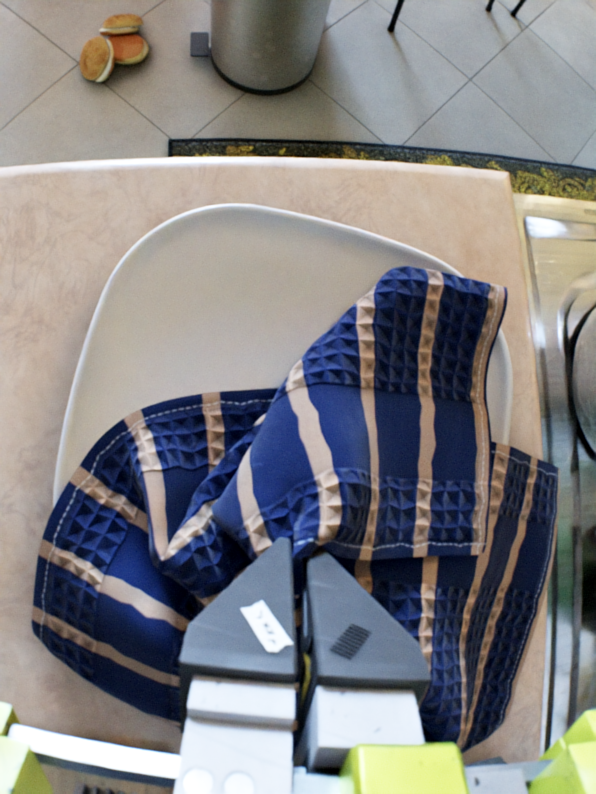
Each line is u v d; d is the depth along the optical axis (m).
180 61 1.173
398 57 1.267
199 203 0.225
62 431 0.192
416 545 0.191
